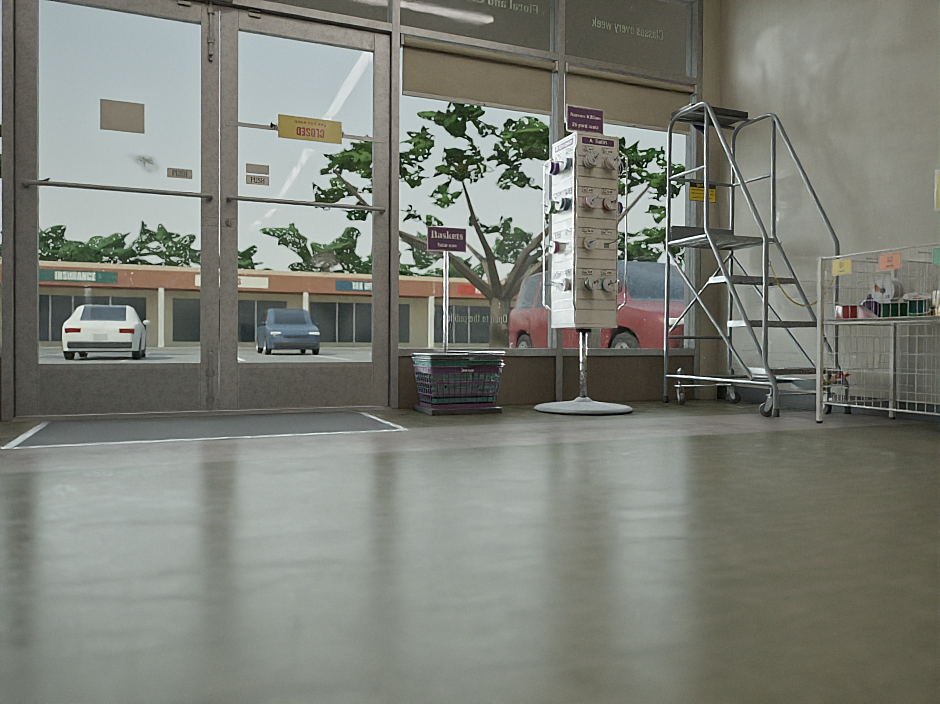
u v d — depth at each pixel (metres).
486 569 1.172
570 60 4.329
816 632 0.924
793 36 4.176
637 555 1.253
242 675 0.796
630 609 1.000
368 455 2.332
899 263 2.967
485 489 1.806
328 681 0.783
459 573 1.151
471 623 0.947
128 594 1.047
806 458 2.321
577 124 3.863
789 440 2.750
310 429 2.960
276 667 0.816
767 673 0.808
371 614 0.976
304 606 1.004
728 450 2.485
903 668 0.823
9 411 3.252
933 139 3.387
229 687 0.768
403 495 1.730
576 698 0.749
